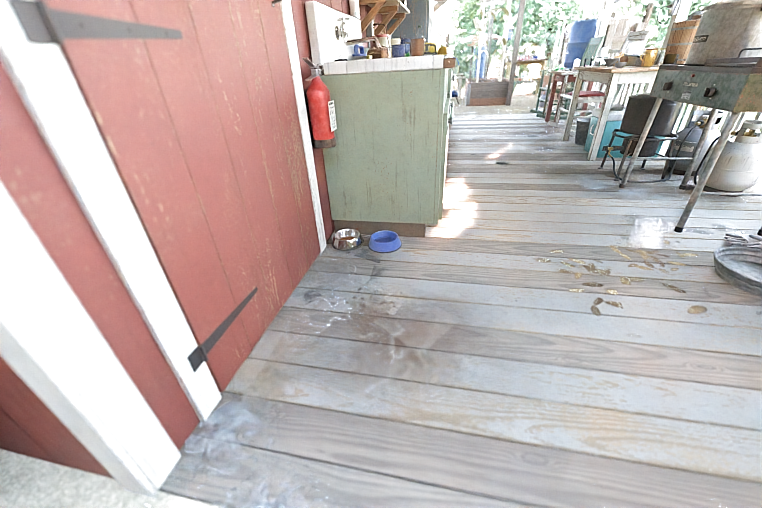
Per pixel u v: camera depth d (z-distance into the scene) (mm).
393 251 1753
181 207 819
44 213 552
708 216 1924
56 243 572
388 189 1772
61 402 606
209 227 922
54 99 542
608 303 1308
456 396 984
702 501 723
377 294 1444
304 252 1563
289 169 1365
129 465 720
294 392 1026
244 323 1117
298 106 1408
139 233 711
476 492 764
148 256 736
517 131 4365
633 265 1528
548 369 1051
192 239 862
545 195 2342
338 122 1645
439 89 1474
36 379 577
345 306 1380
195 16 824
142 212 714
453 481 786
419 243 1823
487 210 2169
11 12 482
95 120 612
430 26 3299
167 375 828
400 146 1641
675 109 2245
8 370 622
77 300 597
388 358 1125
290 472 823
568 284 1430
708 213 1958
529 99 7433
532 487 766
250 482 807
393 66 1464
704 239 1699
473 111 6217
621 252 1631
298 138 1427
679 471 777
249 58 1052
